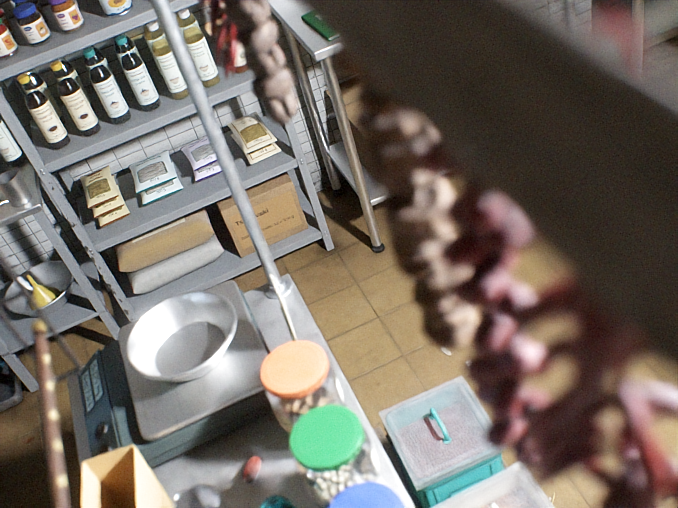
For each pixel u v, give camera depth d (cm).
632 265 16.7
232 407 135.4
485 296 41.3
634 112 14.2
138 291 285.0
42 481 251.0
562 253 19.9
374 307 272.2
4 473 257.1
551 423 33.7
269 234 290.8
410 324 262.6
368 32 27.7
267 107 93.1
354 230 304.6
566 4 310.8
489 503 160.5
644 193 15.0
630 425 32.4
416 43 23.5
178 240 279.8
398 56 25.6
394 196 51.9
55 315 275.6
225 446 138.5
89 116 240.9
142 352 142.7
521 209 21.3
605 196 16.5
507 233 38.5
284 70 91.4
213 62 246.6
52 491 66.7
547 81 16.7
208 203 267.8
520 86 18.1
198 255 287.6
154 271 284.5
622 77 14.3
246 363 138.8
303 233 294.6
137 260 278.8
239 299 151.3
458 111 22.6
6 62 220.3
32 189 245.8
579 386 28.3
